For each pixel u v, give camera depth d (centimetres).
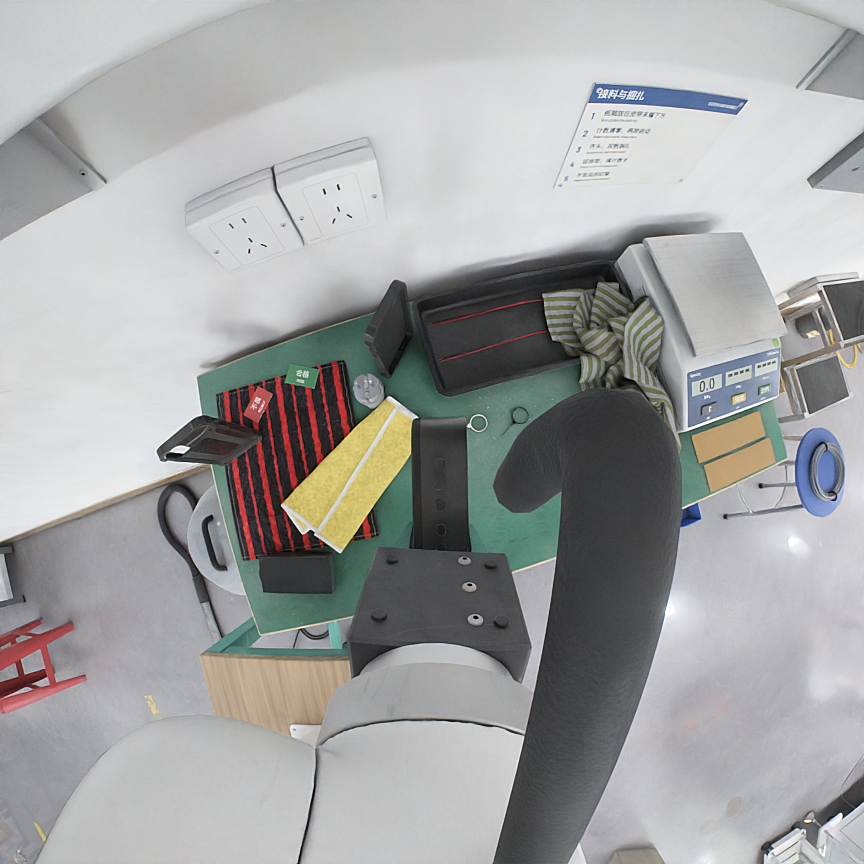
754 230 51.9
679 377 46.2
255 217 25.9
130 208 21.5
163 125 16.4
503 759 7.0
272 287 41.6
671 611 125.9
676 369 46.3
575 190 37.4
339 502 50.3
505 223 42.2
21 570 124.8
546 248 50.5
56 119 11.9
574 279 53.3
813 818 110.9
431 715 7.9
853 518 128.4
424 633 12.2
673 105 23.7
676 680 123.7
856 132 24.2
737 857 113.7
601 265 51.0
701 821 116.9
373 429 51.2
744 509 128.8
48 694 99.0
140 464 93.2
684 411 47.5
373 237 38.7
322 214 28.5
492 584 15.3
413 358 52.7
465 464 22.3
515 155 30.2
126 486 112.0
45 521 115.1
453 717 7.9
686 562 127.3
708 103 23.1
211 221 24.2
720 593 126.3
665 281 43.2
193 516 85.1
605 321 51.0
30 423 43.9
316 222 29.3
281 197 24.9
